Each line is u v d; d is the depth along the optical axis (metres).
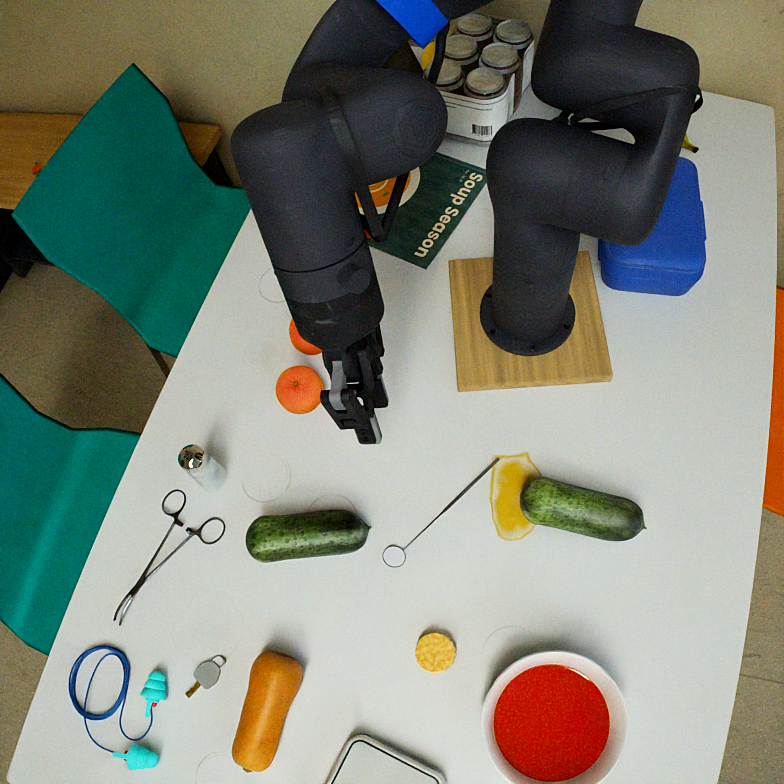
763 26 0.900
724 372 0.812
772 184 0.933
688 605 0.699
